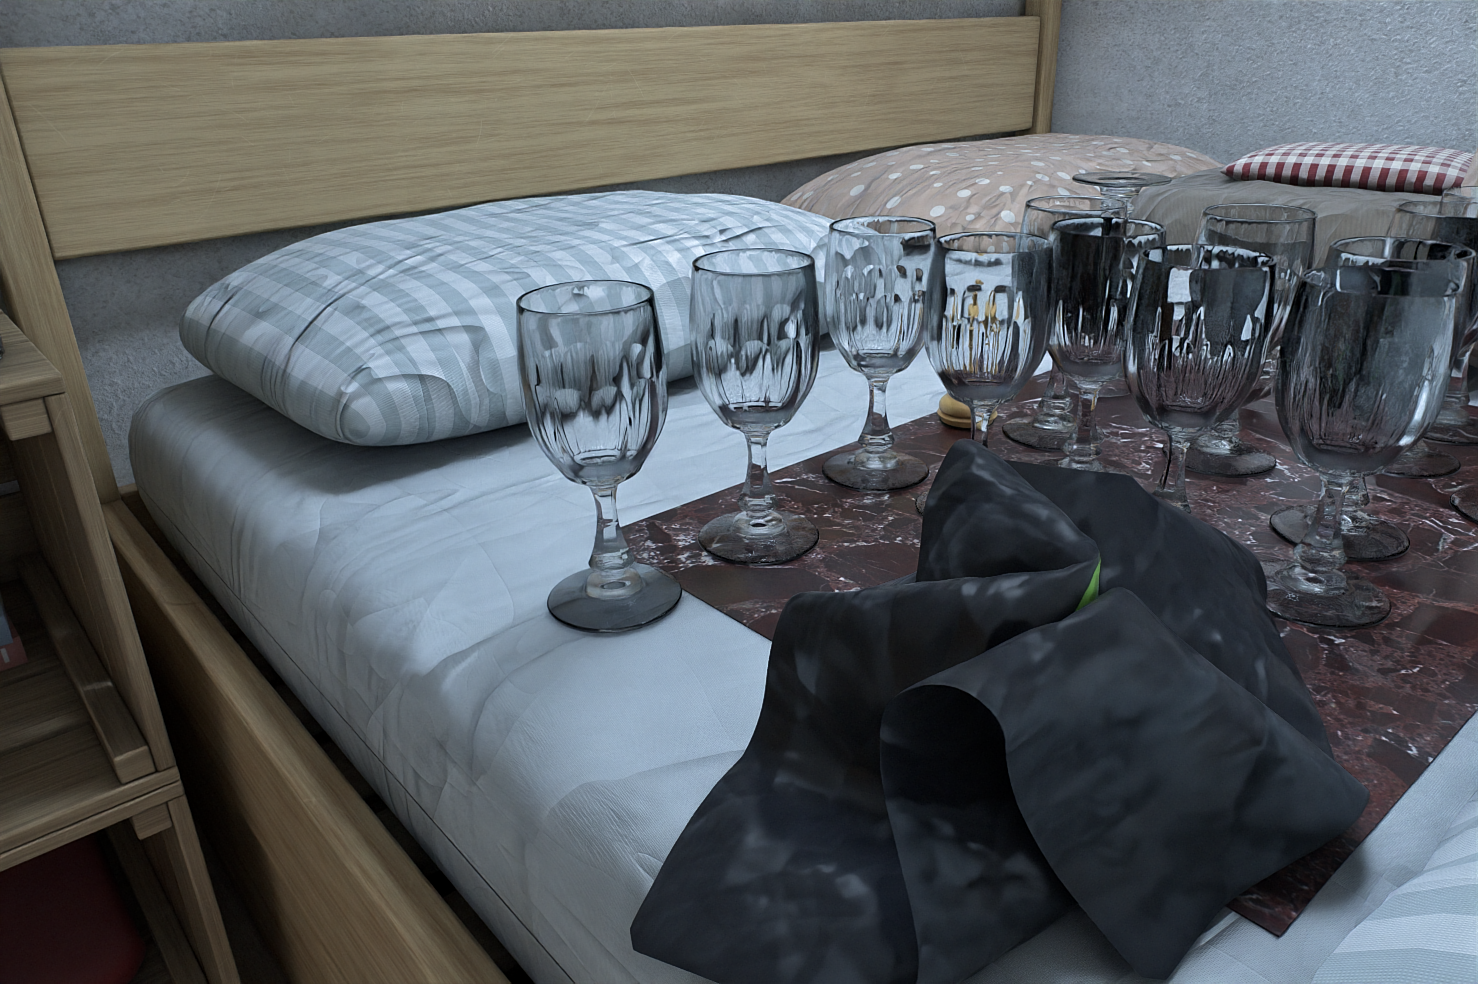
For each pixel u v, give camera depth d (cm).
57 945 89.5
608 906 40.9
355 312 73.7
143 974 91.8
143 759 70.4
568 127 119.4
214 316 84.0
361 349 70.5
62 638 83.3
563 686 48.7
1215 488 65.7
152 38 95.7
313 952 74.5
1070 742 33.4
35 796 69.3
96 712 74.0
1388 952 25.5
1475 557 56.7
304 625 64.0
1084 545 39.1
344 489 70.1
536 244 84.3
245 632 78.7
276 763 62.7
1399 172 103.4
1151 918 33.5
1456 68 133.1
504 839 46.8
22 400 59.9
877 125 150.9
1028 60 168.5
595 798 42.9
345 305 75.0
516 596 56.0
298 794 60.1
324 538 64.9
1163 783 34.7
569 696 48.0
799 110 140.7
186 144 95.3
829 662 41.0
